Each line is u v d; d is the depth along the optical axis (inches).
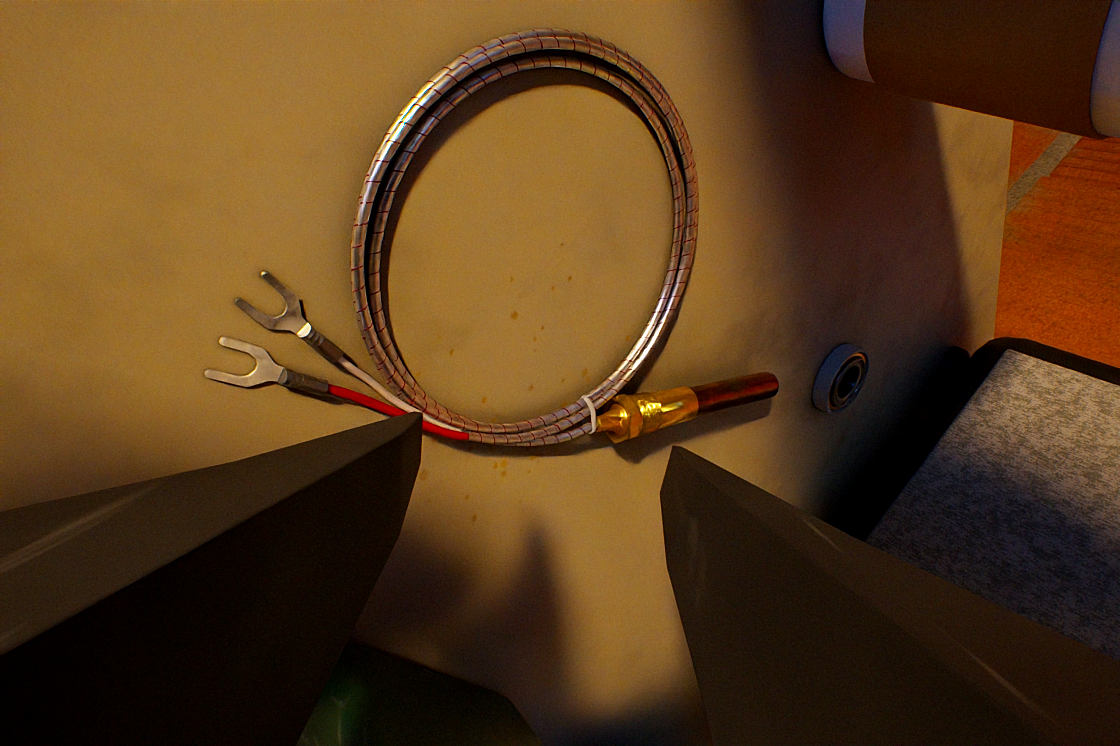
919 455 12.59
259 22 4.10
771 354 9.52
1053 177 25.74
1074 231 23.58
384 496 3.38
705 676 3.31
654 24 5.93
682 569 3.70
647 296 7.37
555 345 6.81
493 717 7.68
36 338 4.05
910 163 9.76
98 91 3.76
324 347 5.11
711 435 9.41
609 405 7.57
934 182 10.47
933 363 13.68
